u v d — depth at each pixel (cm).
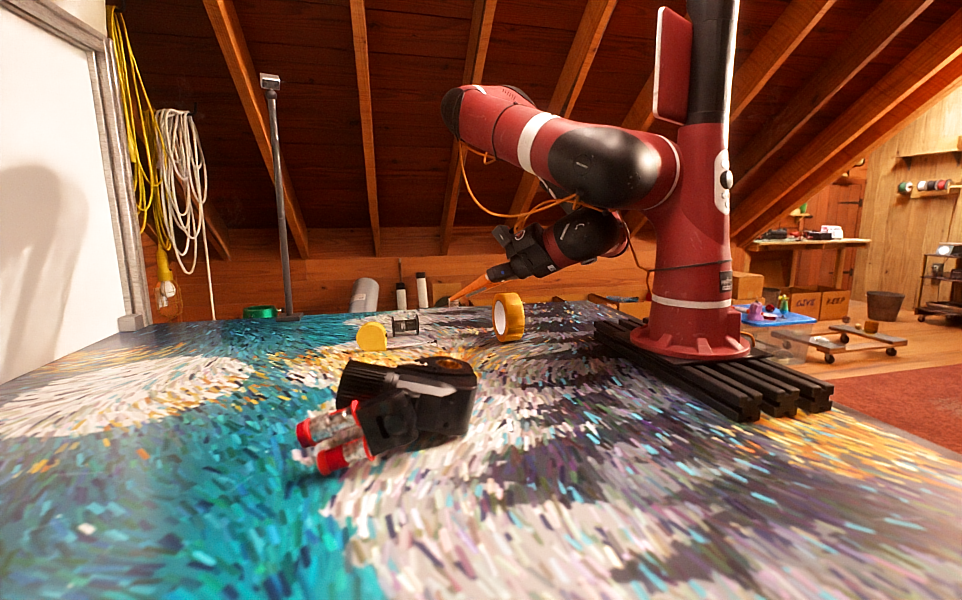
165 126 166.8
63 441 57.2
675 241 78.1
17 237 80.9
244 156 230.1
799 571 36.3
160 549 38.8
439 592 34.4
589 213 78.2
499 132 79.7
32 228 84.4
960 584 35.0
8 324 78.2
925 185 418.6
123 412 65.5
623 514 43.2
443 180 270.5
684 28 71.8
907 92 235.6
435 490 47.0
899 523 41.9
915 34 222.1
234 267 286.9
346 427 49.1
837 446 55.7
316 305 303.4
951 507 44.2
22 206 82.3
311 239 295.6
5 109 79.6
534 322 118.6
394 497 45.9
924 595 34.0
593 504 44.7
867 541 39.6
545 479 48.9
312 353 92.8
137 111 182.9
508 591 34.5
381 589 34.7
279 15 169.2
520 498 45.7
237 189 251.3
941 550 38.6
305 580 35.5
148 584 35.2
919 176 435.1
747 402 61.5
